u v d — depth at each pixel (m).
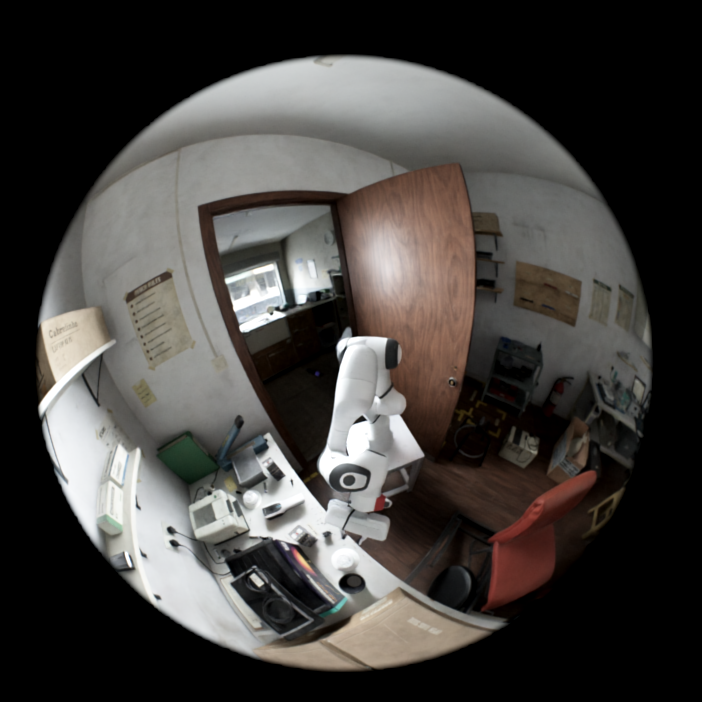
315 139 0.597
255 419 1.111
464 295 0.689
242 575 0.221
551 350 1.142
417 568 0.486
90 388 0.213
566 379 0.955
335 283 3.074
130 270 0.368
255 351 2.621
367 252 0.993
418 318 0.956
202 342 0.773
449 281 0.715
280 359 2.923
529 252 0.956
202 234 0.566
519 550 0.255
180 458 0.663
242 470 0.776
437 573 0.547
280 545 0.376
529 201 0.605
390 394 0.772
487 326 1.773
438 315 0.849
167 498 0.450
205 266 0.656
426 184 0.507
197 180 0.387
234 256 3.972
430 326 0.917
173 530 0.302
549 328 1.097
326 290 3.887
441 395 1.049
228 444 0.805
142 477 0.364
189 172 0.322
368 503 0.409
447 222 0.563
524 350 1.329
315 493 1.334
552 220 0.512
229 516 0.489
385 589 0.290
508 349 1.407
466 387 2.085
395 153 0.840
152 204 0.285
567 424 0.984
